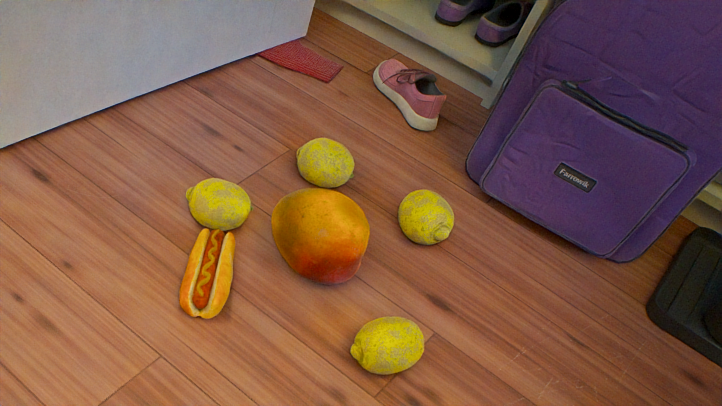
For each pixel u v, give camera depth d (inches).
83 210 36.90
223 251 33.55
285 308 34.22
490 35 45.24
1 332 31.87
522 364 33.61
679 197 33.63
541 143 35.00
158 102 43.06
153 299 33.78
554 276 37.42
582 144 33.59
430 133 43.94
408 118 44.01
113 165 39.21
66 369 31.02
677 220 41.55
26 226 35.86
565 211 36.46
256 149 41.21
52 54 35.89
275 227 33.77
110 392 30.54
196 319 33.31
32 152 39.27
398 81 44.38
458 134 44.20
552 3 40.21
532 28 40.80
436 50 47.24
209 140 41.30
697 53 28.59
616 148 32.61
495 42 45.75
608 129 32.32
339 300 34.86
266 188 39.24
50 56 35.91
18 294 33.23
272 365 32.16
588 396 32.87
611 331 35.49
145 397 30.56
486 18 46.11
